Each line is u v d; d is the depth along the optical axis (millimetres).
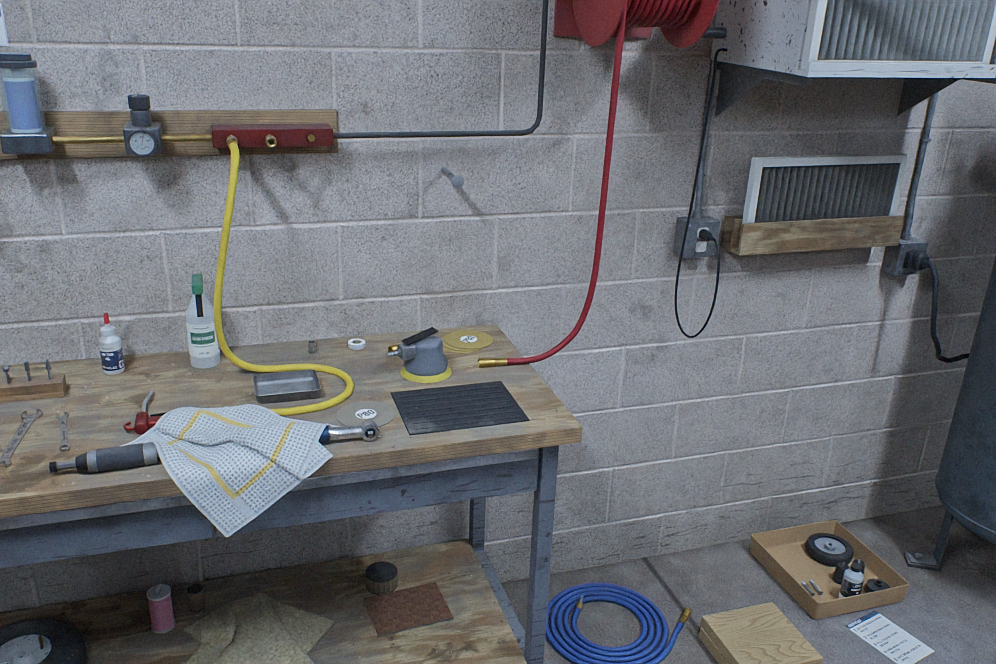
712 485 2814
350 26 1948
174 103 1896
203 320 1962
